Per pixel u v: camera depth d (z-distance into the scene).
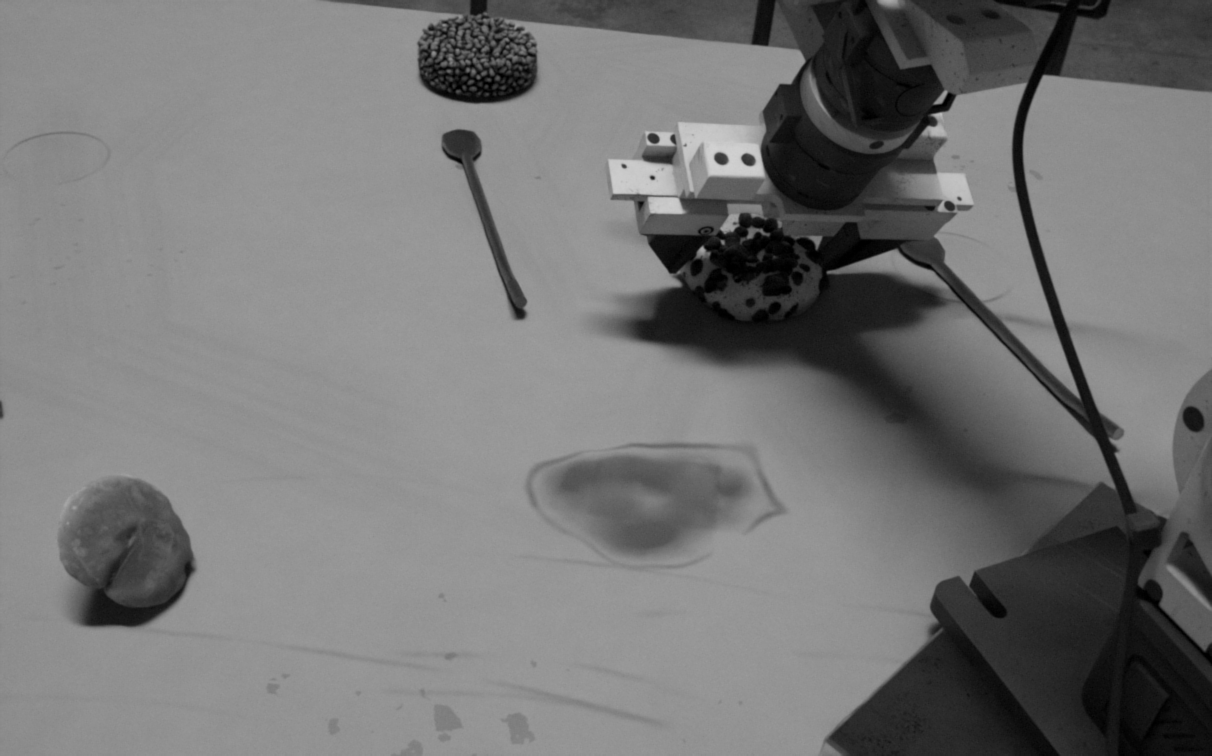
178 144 0.821
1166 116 0.944
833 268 0.748
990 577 0.552
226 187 0.788
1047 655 0.522
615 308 0.722
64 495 0.587
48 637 0.527
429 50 0.889
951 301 0.749
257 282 0.717
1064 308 0.752
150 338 0.675
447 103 0.885
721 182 0.617
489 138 0.854
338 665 0.526
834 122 0.589
